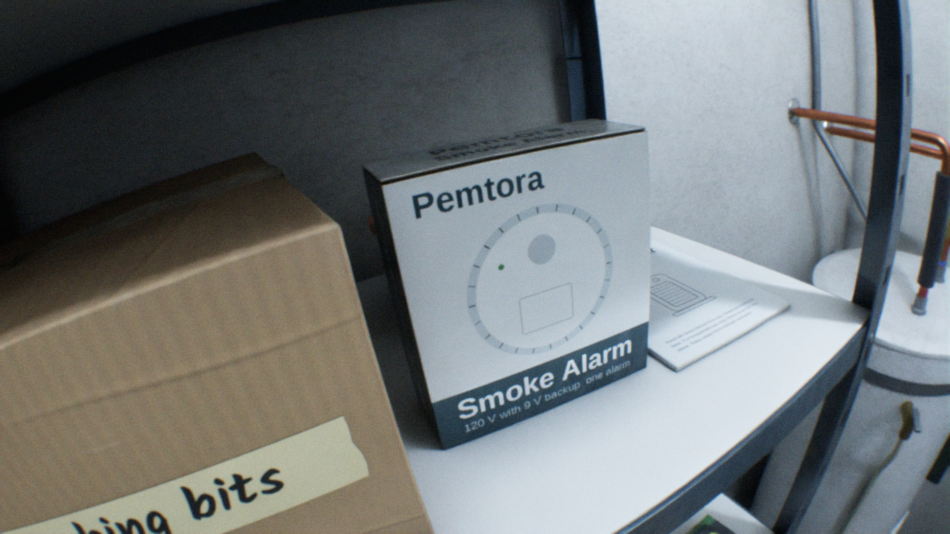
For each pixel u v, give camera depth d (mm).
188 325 129
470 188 228
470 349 259
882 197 296
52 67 292
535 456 265
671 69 669
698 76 700
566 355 288
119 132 377
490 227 239
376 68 482
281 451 156
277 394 150
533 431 284
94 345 114
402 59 491
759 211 895
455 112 539
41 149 337
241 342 139
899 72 247
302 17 406
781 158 885
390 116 507
